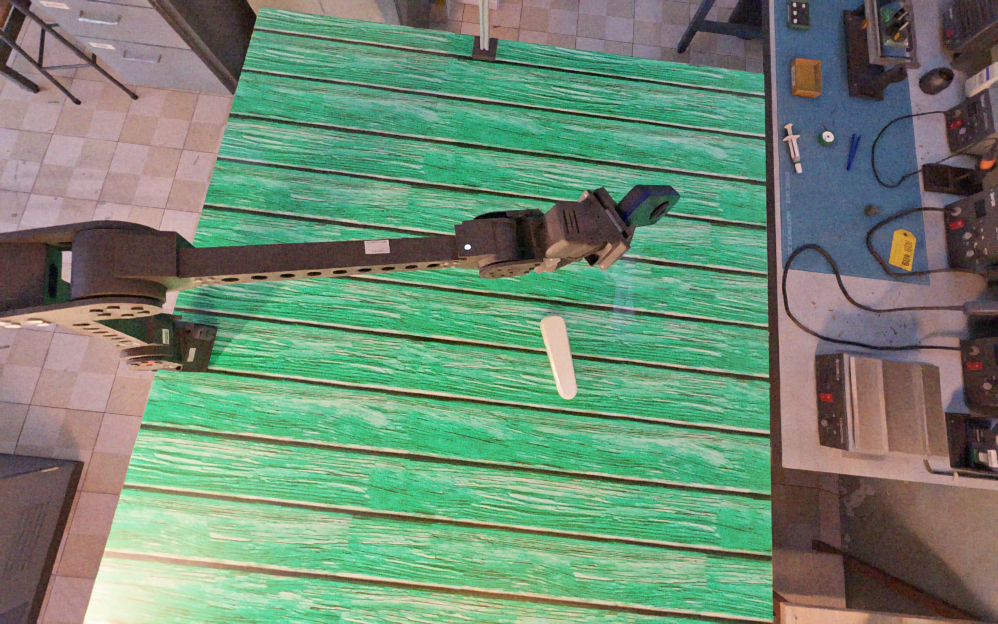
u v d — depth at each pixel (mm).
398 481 805
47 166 1857
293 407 824
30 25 1996
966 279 1072
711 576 795
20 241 374
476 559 783
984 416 941
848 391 916
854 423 893
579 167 958
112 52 1555
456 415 835
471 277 894
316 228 901
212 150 1907
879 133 1147
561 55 1017
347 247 453
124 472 1619
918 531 1322
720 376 874
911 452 876
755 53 2145
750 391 870
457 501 802
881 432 881
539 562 787
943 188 1101
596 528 803
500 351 864
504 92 989
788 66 1178
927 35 1225
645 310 896
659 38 2138
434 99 977
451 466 815
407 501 799
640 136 981
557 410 845
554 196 940
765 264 929
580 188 947
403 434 823
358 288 878
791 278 1052
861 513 1524
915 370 904
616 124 985
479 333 870
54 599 1524
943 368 1021
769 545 811
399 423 827
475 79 993
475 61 1003
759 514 822
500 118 974
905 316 1044
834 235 1078
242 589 757
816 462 962
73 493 1588
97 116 1916
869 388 900
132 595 747
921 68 1200
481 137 962
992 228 988
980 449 951
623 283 906
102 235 371
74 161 1867
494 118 974
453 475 812
